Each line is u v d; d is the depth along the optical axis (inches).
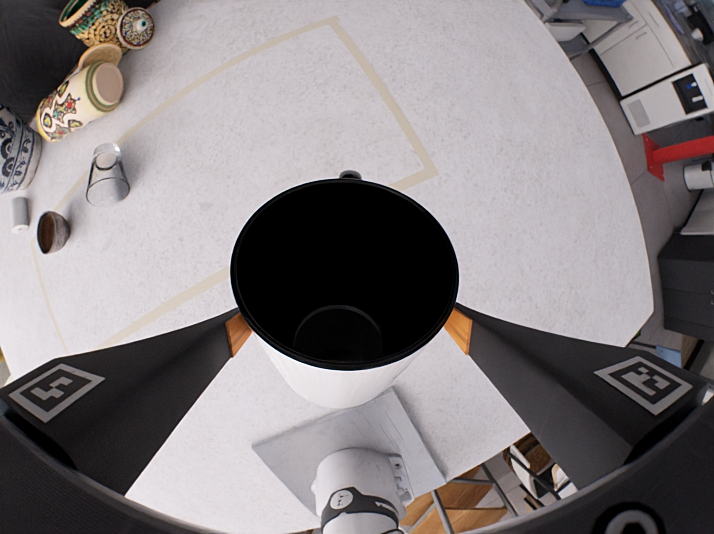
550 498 60.98
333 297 8.37
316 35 15.71
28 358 15.86
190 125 15.76
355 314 8.35
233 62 15.56
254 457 17.50
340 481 14.49
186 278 16.45
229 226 16.39
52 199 15.22
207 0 14.81
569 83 16.73
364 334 8.02
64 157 15.04
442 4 15.83
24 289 15.45
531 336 2.52
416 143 16.57
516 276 17.47
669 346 60.24
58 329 16.00
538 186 17.15
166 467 17.30
